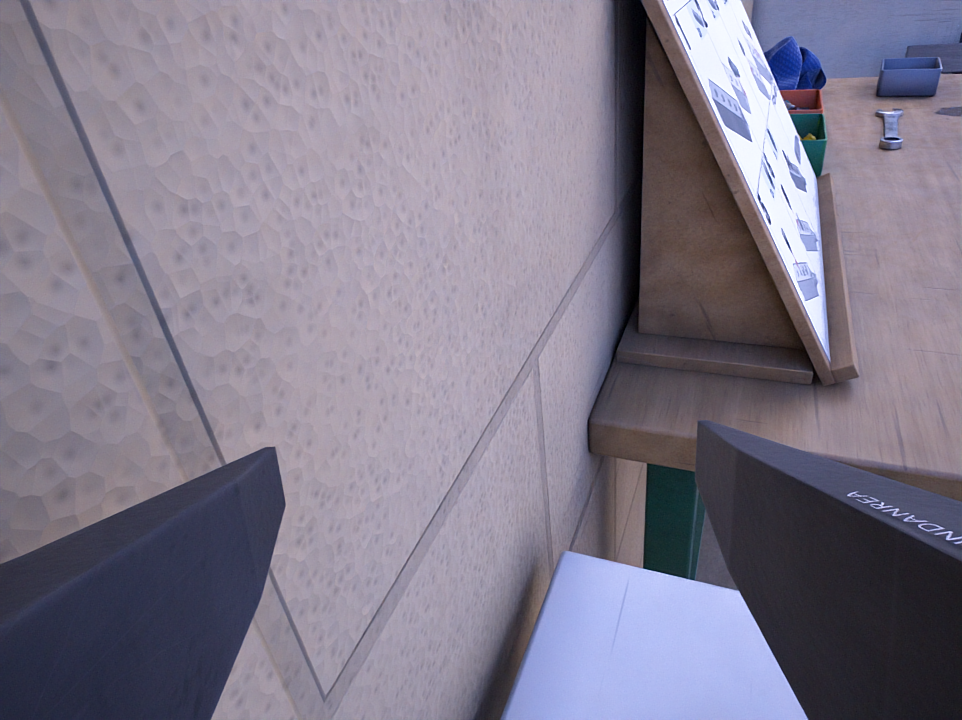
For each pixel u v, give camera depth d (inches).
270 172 5.54
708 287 19.82
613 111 17.34
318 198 6.18
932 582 2.06
